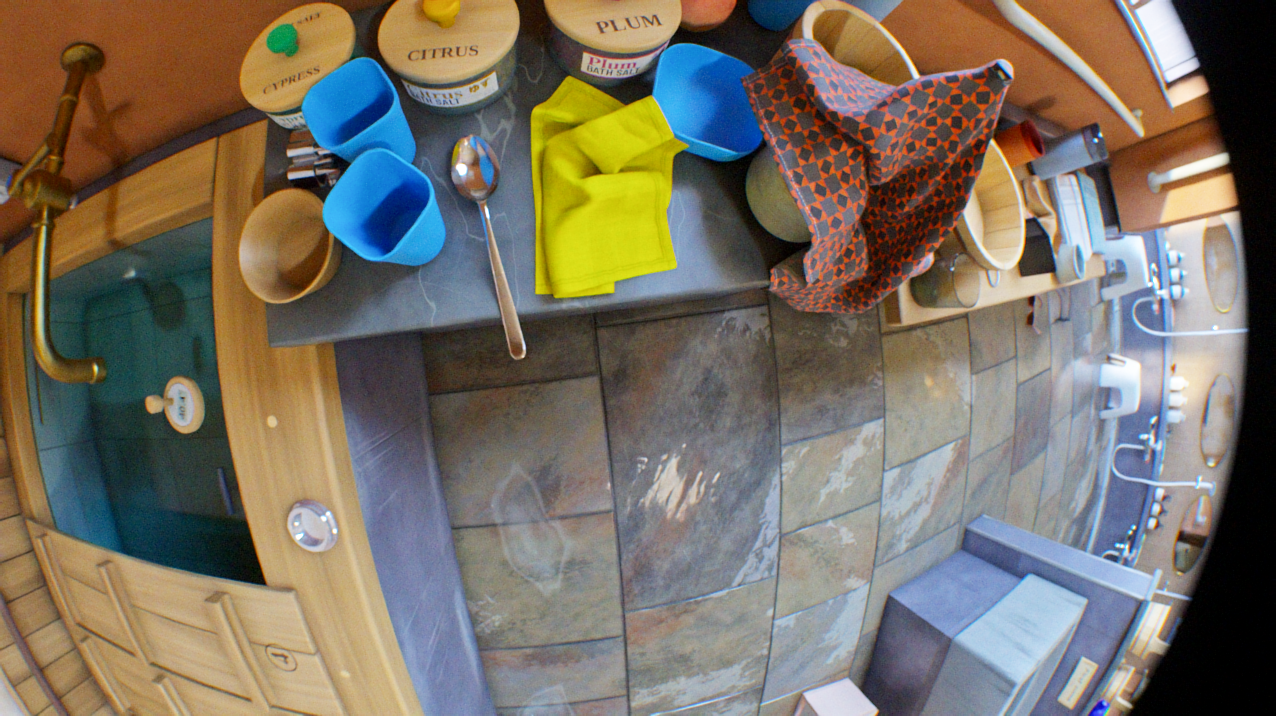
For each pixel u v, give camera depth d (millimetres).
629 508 962
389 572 563
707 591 951
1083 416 949
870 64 299
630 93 362
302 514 447
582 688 942
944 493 952
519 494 962
